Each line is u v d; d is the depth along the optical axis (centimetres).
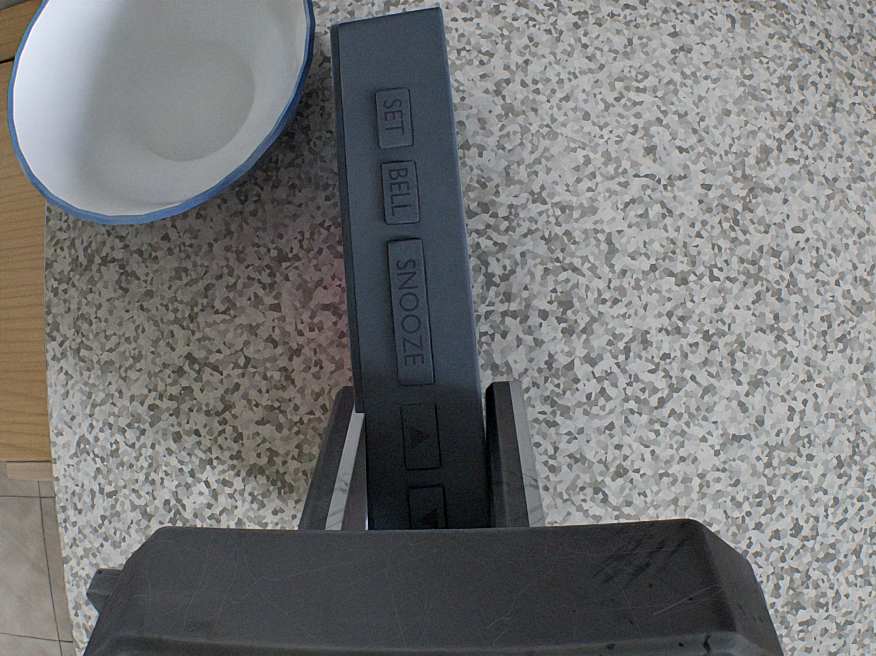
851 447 19.9
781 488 20.0
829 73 21.0
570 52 21.9
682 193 21.1
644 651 8.2
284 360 21.9
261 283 22.2
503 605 8.9
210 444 21.8
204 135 21.8
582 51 21.9
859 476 19.7
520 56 22.0
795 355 20.3
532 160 21.7
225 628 8.8
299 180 22.4
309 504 12.4
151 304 22.5
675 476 20.4
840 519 19.7
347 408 15.4
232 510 21.6
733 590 9.2
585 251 21.3
